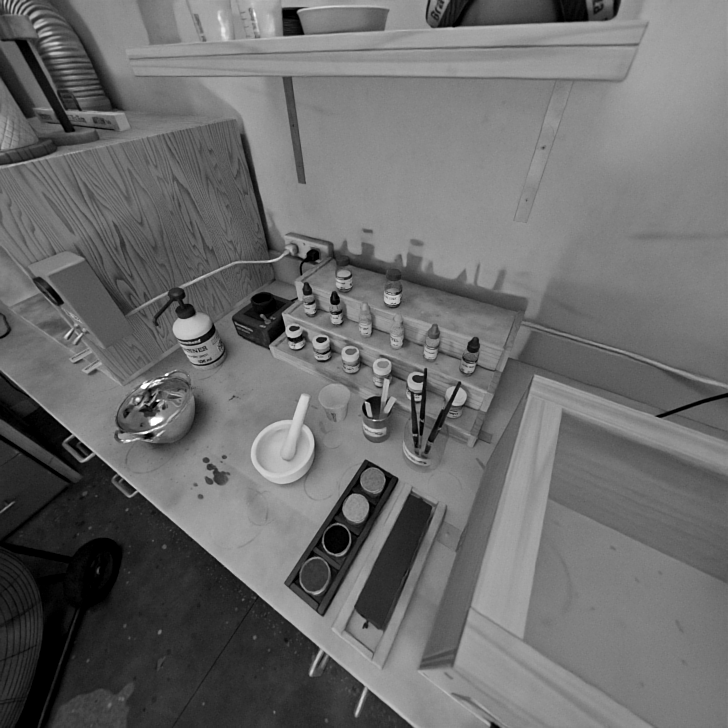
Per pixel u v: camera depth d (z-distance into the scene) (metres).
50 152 0.468
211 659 1.013
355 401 0.623
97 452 0.554
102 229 0.537
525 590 0.219
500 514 0.255
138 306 0.633
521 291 0.614
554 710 0.179
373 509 0.474
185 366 0.702
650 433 0.304
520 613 0.210
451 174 0.550
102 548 1.123
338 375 0.625
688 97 0.367
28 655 0.931
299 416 0.508
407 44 0.268
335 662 1.004
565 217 0.503
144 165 0.558
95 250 0.539
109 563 1.155
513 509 0.257
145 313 0.649
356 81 0.535
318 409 0.611
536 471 0.279
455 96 0.479
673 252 0.461
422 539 0.426
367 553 0.436
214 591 1.143
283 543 0.447
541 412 0.324
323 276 0.715
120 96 0.843
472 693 0.220
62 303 0.487
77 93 0.759
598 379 0.622
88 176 0.497
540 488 0.269
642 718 0.176
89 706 0.941
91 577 1.078
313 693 0.956
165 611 1.103
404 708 0.332
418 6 0.437
